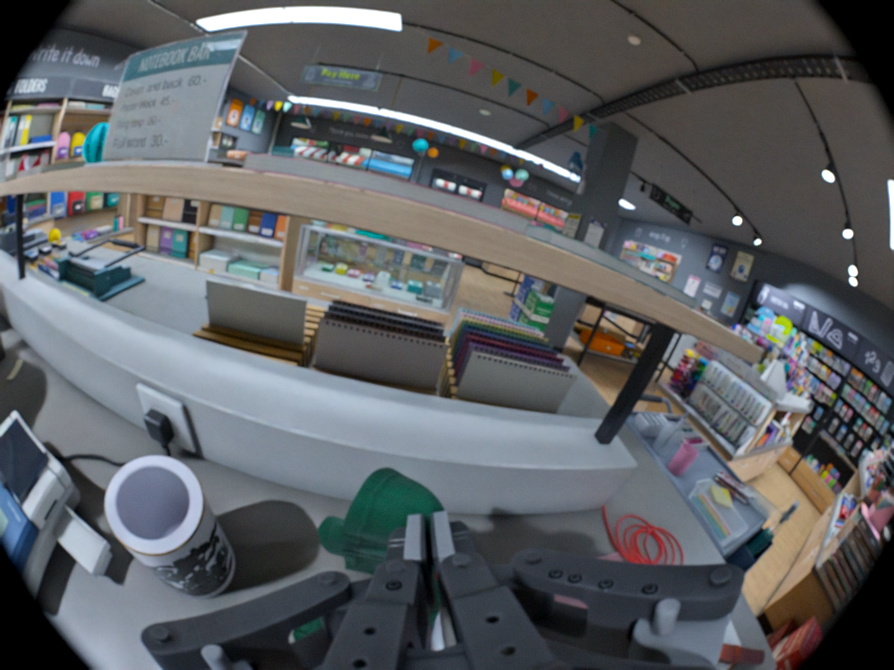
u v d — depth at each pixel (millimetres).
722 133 1544
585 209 3018
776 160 1235
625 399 375
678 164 2721
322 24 1832
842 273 1442
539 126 3705
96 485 151
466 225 156
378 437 310
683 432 770
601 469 354
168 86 162
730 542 346
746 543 404
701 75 1070
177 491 182
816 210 1212
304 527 273
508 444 359
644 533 358
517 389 515
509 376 501
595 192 2939
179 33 1307
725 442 1377
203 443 279
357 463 301
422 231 155
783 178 1349
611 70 1659
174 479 176
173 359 285
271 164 158
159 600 103
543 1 1135
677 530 361
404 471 311
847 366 1304
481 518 360
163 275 683
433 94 3597
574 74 1984
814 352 1993
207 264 1862
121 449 219
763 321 1534
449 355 653
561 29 1393
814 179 936
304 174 165
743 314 3474
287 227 1834
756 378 1312
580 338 3675
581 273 172
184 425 256
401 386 495
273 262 2135
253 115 4776
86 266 411
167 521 176
